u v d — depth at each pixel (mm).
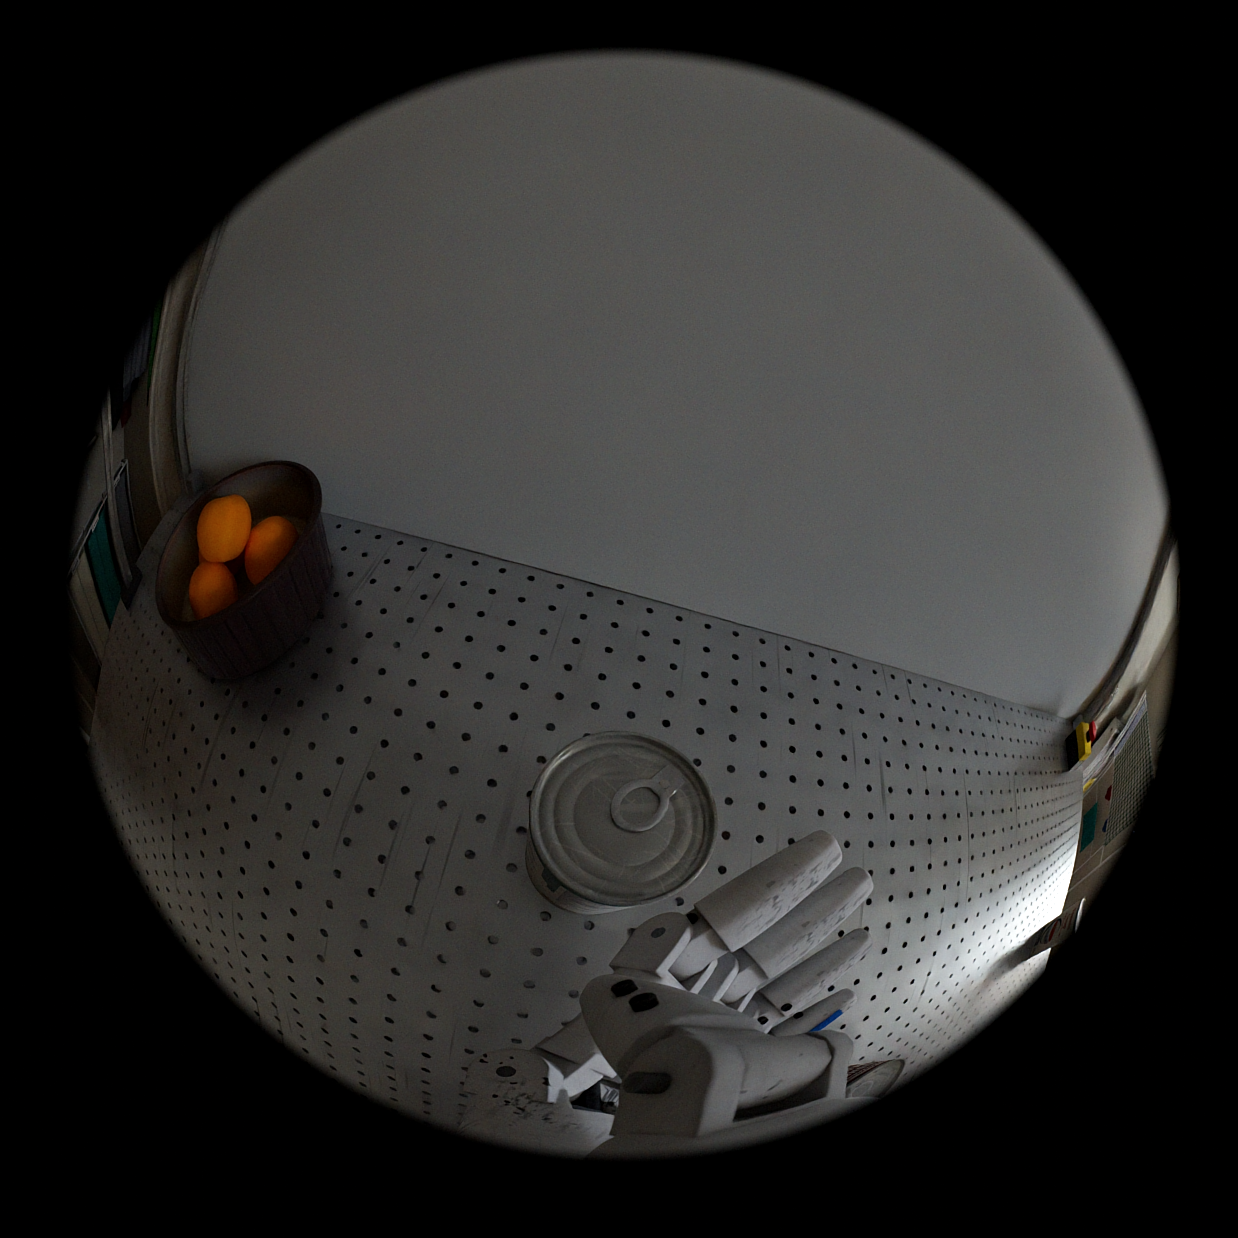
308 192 93
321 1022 77
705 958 63
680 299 213
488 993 165
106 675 121
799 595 358
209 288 122
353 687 275
